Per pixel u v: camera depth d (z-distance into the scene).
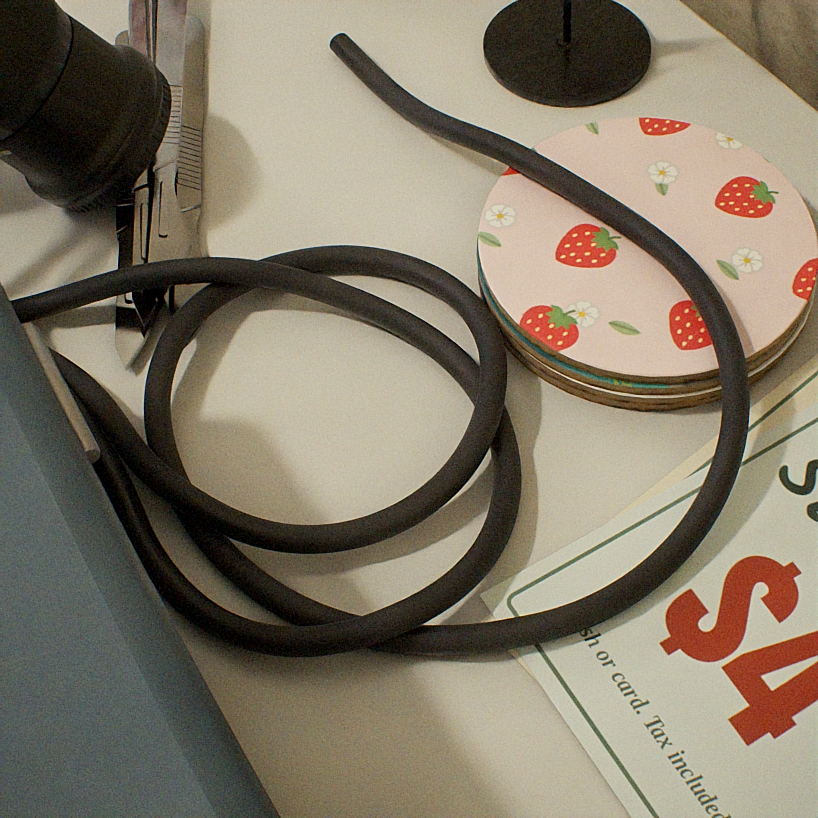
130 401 0.417
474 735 0.352
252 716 0.358
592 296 0.406
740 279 0.406
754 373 0.398
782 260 0.409
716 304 0.390
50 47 0.407
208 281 0.422
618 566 0.374
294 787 0.347
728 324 0.386
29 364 0.312
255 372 0.420
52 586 0.276
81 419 0.332
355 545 0.375
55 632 0.270
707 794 0.336
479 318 0.409
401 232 0.446
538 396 0.408
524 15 0.496
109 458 0.397
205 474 0.401
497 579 0.376
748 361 0.393
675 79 0.479
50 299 0.427
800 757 0.339
